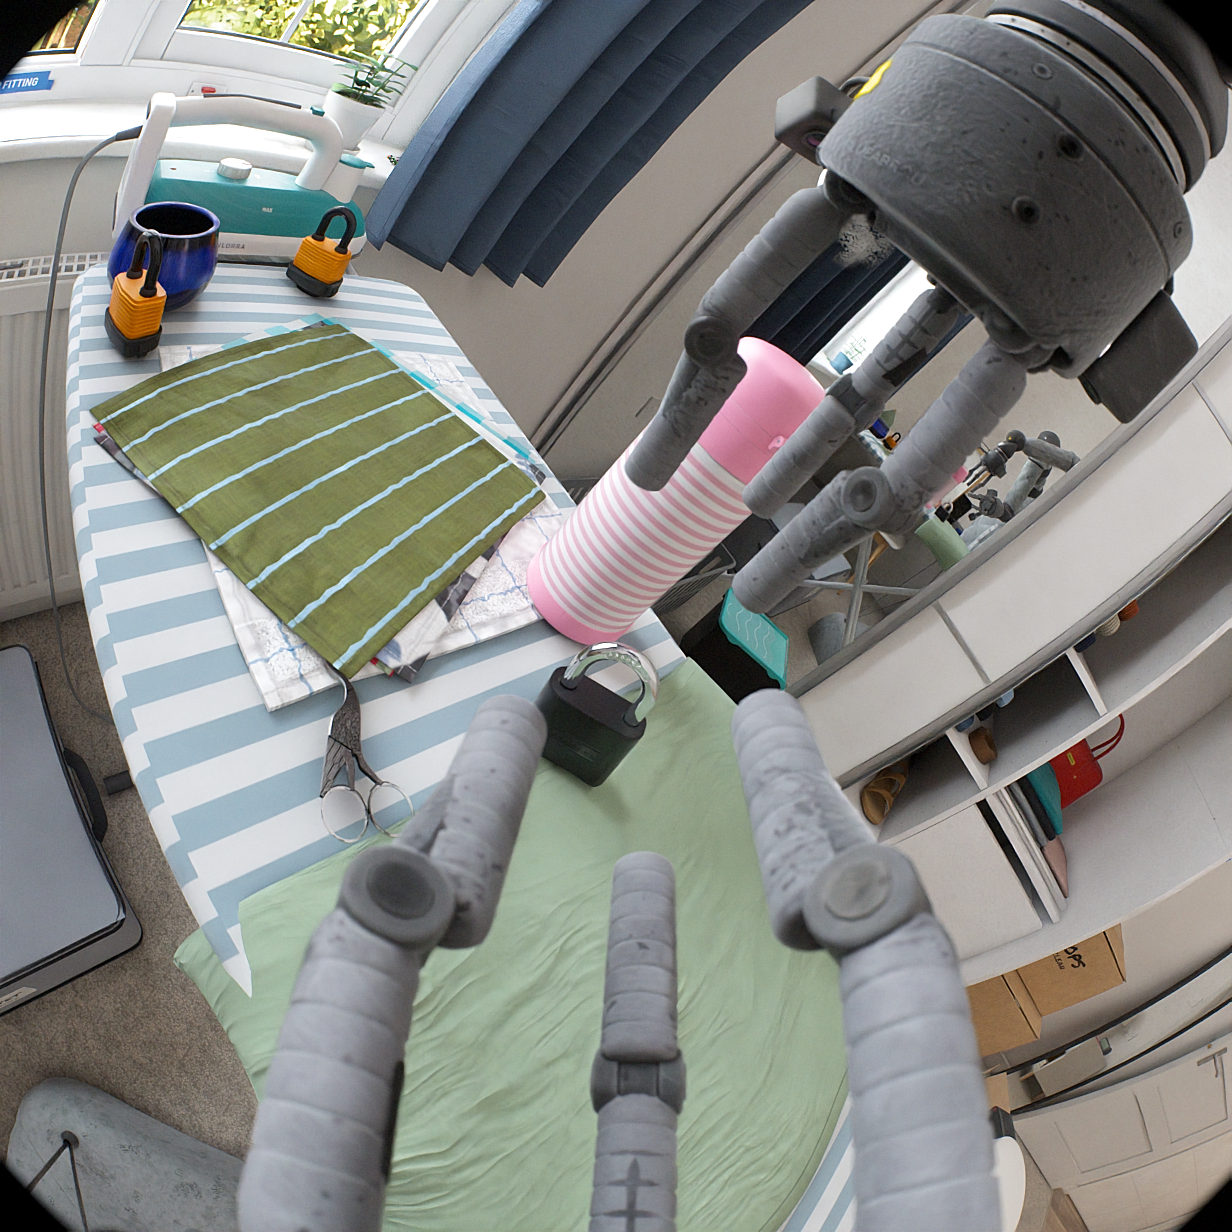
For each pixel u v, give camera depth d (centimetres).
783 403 24.0
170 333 27.0
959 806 114.6
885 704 117.9
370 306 42.8
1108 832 113.9
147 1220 24.0
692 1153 18.8
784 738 9.0
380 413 34.5
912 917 5.3
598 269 108.7
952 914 118.8
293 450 28.2
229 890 16.0
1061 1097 145.9
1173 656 83.3
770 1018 26.3
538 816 26.2
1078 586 89.3
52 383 43.8
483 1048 17.7
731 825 33.3
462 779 8.4
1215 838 74.6
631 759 31.9
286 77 49.5
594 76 53.0
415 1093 14.6
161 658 18.7
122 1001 53.4
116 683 16.9
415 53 58.4
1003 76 5.5
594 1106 7.9
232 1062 59.8
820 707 127.0
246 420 27.0
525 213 73.6
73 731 71.3
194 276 26.1
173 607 20.1
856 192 9.8
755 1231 16.7
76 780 67.7
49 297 27.4
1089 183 5.8
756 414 24.5
